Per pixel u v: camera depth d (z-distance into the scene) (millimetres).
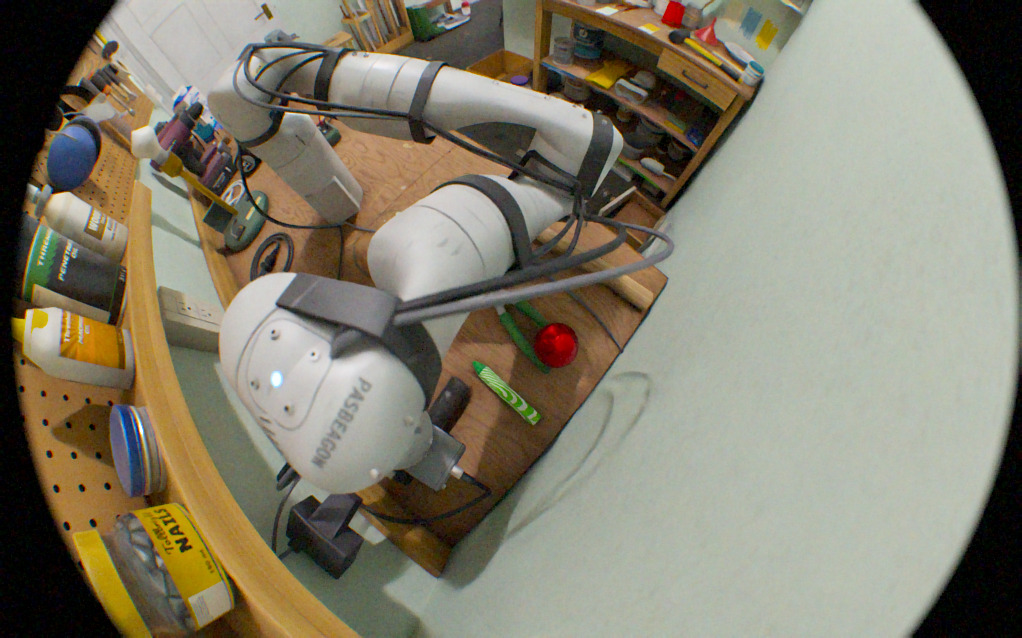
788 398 82
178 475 63
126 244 110
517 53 1589
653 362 265
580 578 111
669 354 241
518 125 1603
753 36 610
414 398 105
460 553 305
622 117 1434
